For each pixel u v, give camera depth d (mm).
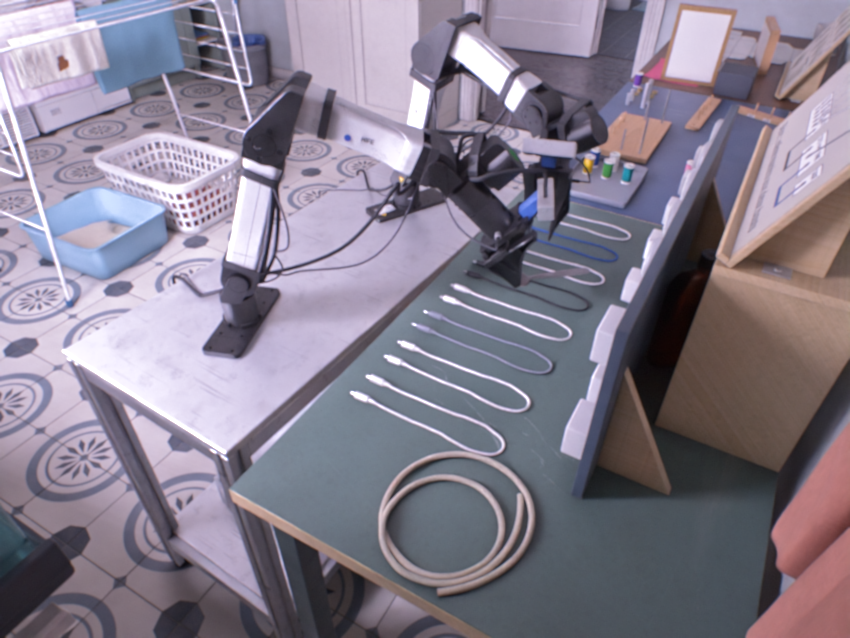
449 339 1036
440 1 3195
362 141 882
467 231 1390
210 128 3634
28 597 539
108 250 2375
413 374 973
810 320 697
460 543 746
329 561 1382
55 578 562
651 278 689
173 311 1144
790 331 716
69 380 1997
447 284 1164
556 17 4797
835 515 435
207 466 1745
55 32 1956
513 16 4896
